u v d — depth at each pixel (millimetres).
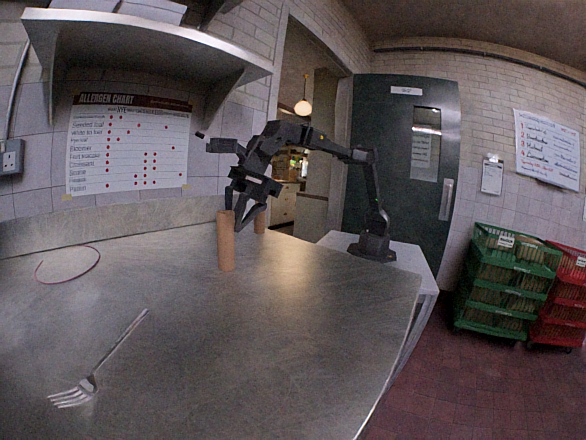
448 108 1150
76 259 275
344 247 847
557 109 578
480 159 1307
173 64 411
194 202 642
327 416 122
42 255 222
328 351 207
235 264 413
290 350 206
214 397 129
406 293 335
